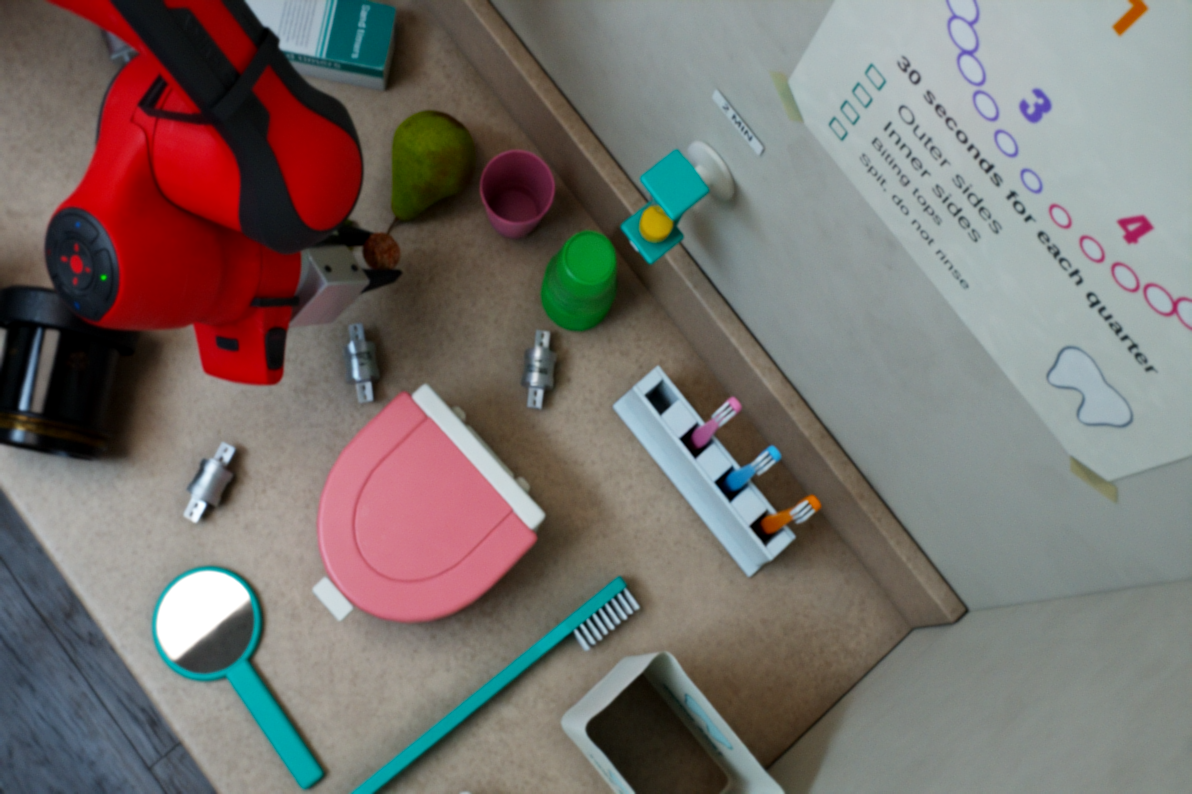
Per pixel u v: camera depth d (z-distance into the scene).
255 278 0.927
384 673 1.114
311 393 1.154
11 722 1.883
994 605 1.042
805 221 0.904
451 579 1.044
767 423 1.161
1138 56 0.545
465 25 1.177
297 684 1.103
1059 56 0.586
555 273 1.120
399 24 1.235
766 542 1.145
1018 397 0.808
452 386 1.172
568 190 1.223
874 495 1.097
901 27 0.671
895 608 1.182
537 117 1.169
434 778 1.102
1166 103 0.548
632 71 0.990
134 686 1.915
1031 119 0.630
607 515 1.166
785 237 0.946
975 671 0.932
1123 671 0.722
